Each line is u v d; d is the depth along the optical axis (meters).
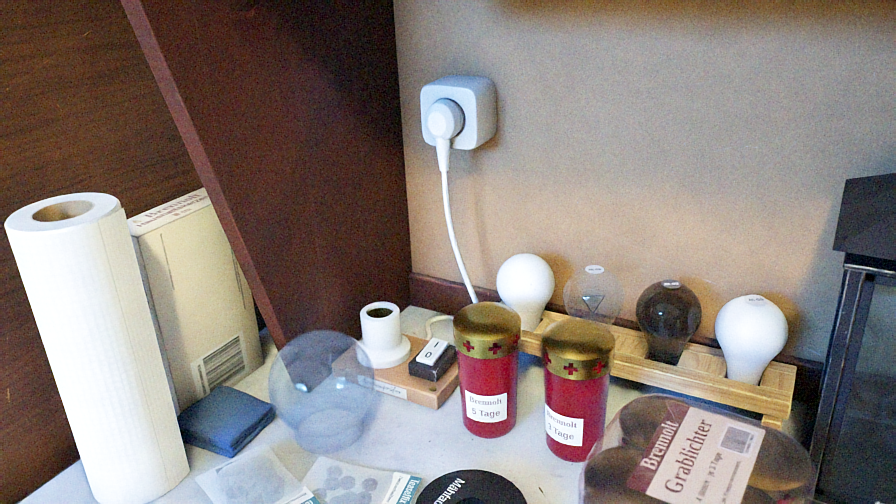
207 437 0.657
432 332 0.832
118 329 0.543
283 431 0.683
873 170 0.586
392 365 0.741
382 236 0.807
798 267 0.646
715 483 0.431
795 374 0.645
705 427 0.477
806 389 0.675
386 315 0.763
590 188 0.718
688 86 0.633
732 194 0.650
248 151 0.599
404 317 0.866
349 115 0.715
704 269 0.691
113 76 0.662
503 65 0.714
